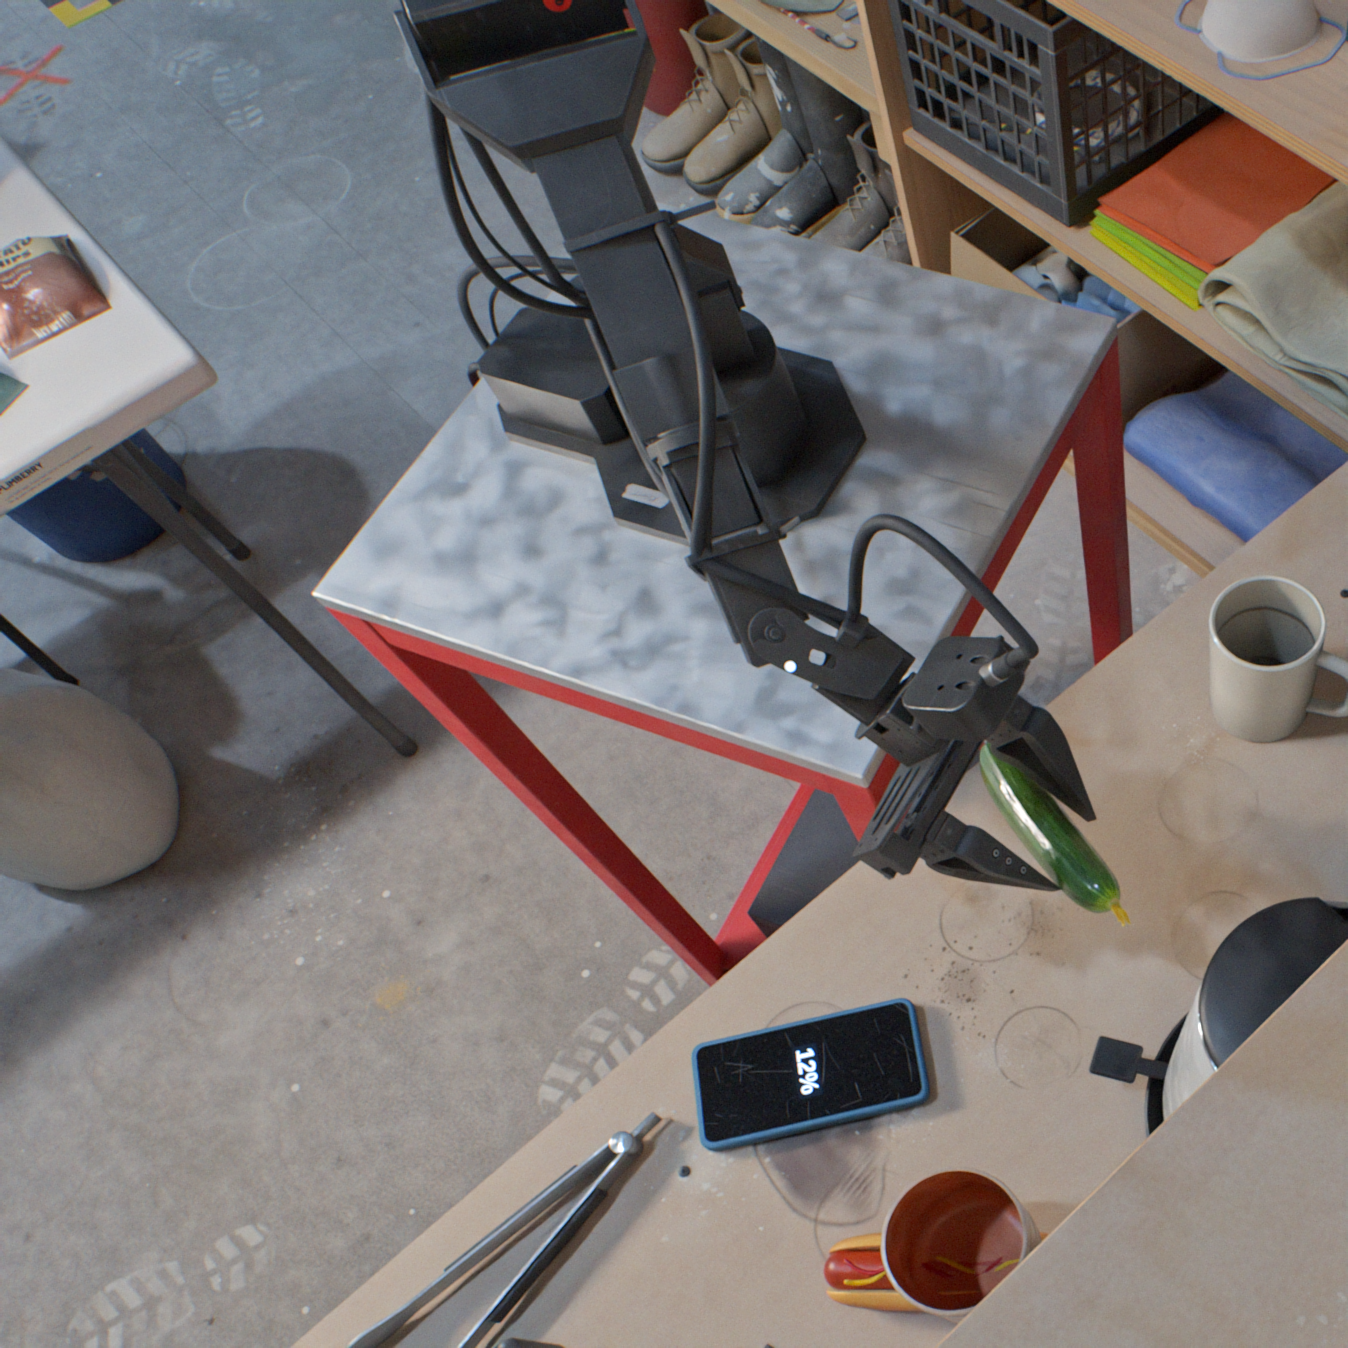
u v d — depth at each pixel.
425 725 1.934
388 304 2.293
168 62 2.583
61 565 2.052
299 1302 1.596
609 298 0.556
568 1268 0.739
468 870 1.839
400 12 0.496
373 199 2.408
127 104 2.528
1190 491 1.899
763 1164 0.765
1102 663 0.908
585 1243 0.745
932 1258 0.717
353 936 1.795
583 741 1.926
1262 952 0.584
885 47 1.630
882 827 0.653
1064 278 1.912
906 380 0.961
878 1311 0.733
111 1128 1.680
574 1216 0.734
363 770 1.902
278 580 2.041
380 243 2.358
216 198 2.411
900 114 1.721
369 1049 1.730
